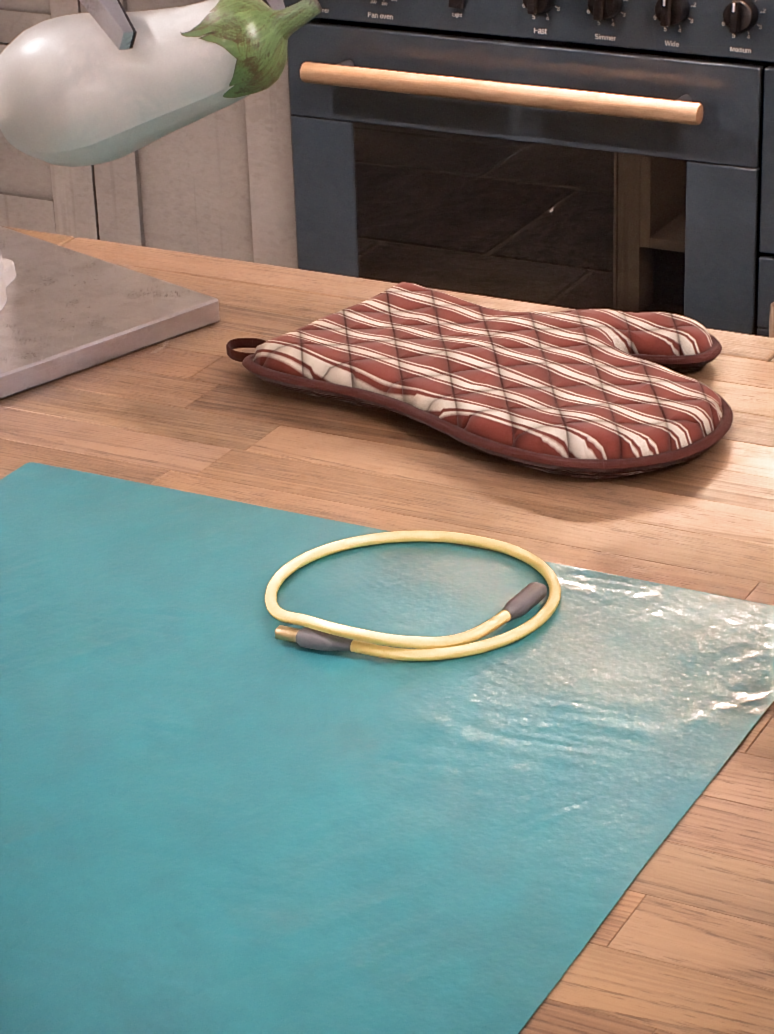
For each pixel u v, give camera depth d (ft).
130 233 10.860
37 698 4.133
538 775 3.864
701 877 3.602
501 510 4.738
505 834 3.716
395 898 3.574
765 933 3.472
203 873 3.647
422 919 3.524
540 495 4.793
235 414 5.200
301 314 5.717
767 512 4.693
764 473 4.851
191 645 4.283
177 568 4.553
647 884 3.590
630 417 4.908
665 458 4.823
